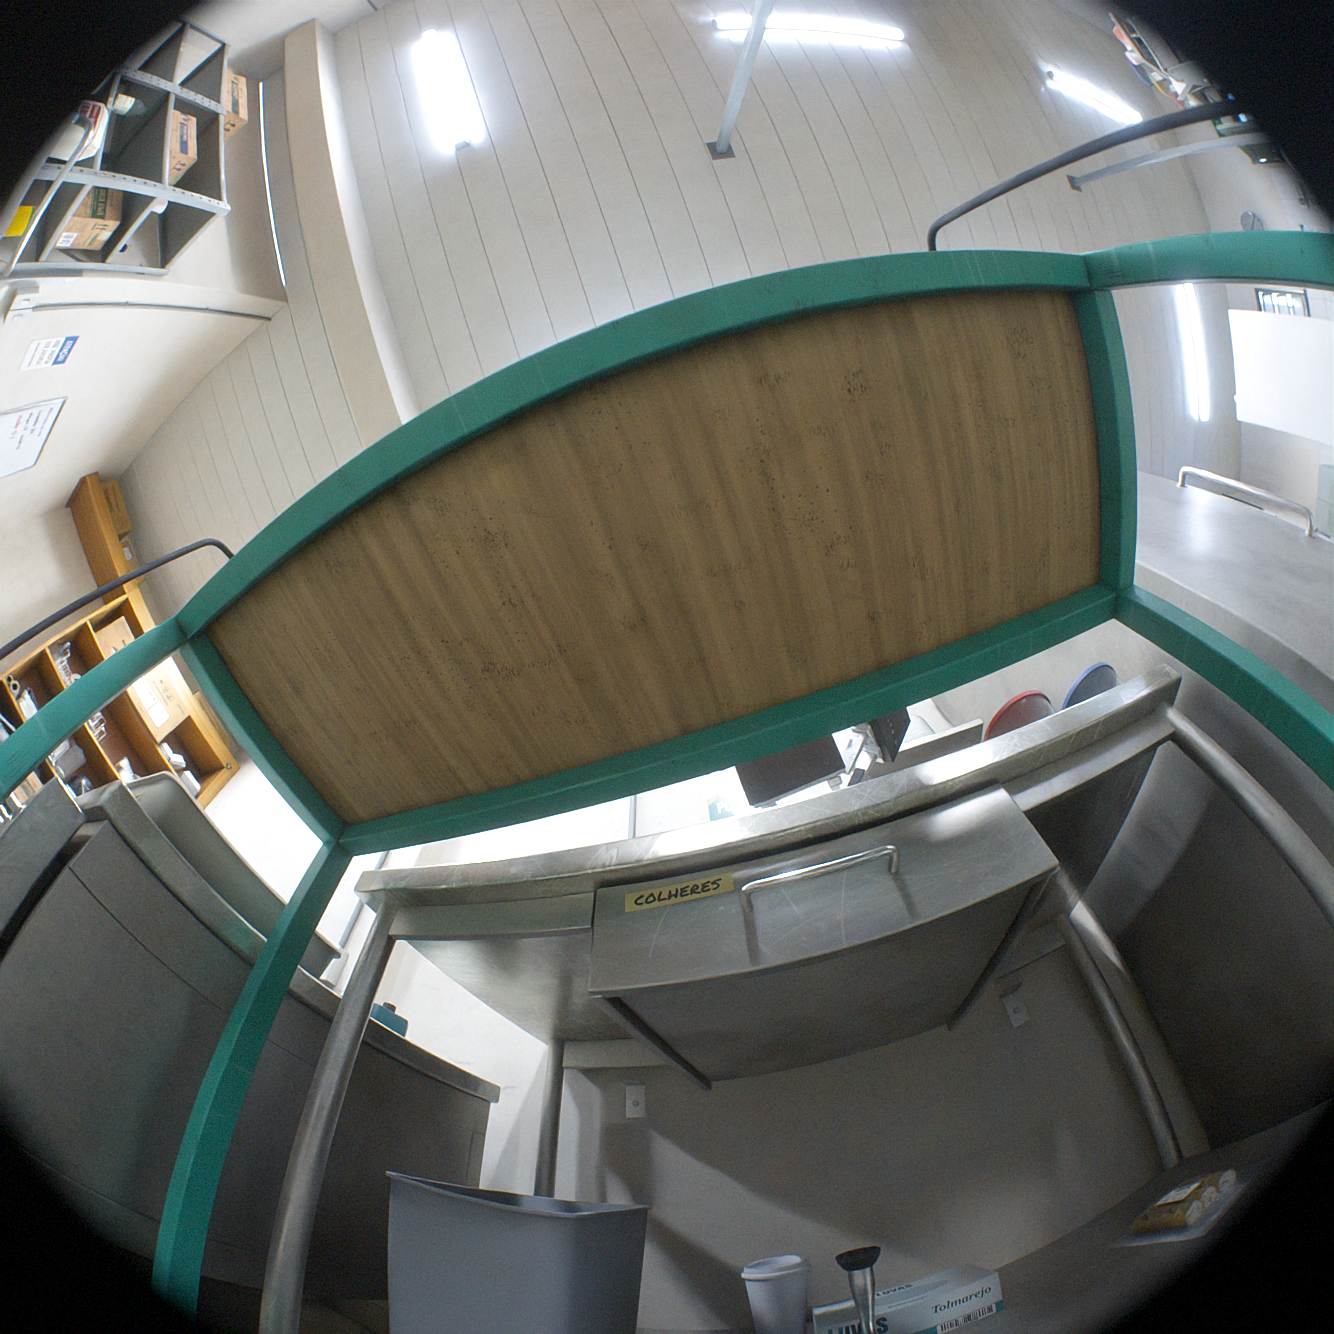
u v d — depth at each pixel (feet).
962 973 1.345
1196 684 1.157
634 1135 1.878
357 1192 0.806
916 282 0.705
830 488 1.044
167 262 2.217
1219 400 5.106
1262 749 0.764
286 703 1.314
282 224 4.182
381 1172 0.985
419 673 1.266
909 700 1.219
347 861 1.515
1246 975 0.580
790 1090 1.940
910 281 0.706
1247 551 1.090
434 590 1.148
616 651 1.246
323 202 3.706
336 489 0.905
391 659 1.242
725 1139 1.758
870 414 0.953
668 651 1.248
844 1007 1.366
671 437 0.988
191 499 6.598
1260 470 5.044
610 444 0.993
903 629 1.227
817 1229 1.109
